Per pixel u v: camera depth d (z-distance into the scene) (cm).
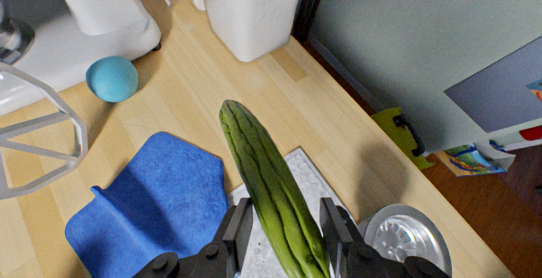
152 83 28.7
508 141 125.9
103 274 18.8
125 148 24.4
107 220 20.9
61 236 19.8
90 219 20.6
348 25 129.0
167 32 33.0
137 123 25.9
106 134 24.7
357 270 5.6
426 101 114.4
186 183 23.7
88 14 24.3
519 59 72.6
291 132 29.2
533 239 129.1
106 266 19.2
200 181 23.8
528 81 73.7
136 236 19.2
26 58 23.2
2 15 19.6
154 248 19.2
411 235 20.7
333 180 27.3
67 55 24.3
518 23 68.3
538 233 131.7
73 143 23.6
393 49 113.4
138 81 28.4
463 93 95.3
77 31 26.0
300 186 25.8
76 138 22.1
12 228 19.2
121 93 23.9
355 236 7.6
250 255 21.7
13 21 23.3
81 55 24.7
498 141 130.8
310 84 33.5
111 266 19.2
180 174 24.1
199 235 21.1
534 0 62.2
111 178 22.8
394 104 134.2
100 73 21.8
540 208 140.7
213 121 27.9
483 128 96.2
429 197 28.7
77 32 26.0
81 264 19.2
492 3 71.0
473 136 103.2
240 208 9.4
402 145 95.9
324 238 9.5
